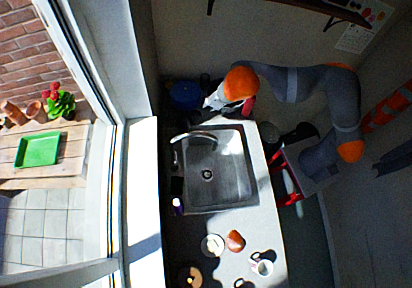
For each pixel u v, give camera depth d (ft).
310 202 6.297
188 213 3.029
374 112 3.546
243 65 2.206
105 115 2.245
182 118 3.479
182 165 3.373
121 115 2.439
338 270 5.004
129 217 2.108
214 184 3.859
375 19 2.641
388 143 3.469
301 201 6.292
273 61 3.902
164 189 3.174
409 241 2.787
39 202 5.407
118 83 2.019
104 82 1.802
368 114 3.738
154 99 3.007
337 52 3.594
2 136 3.524
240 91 2.180
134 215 2.124
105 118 2.302
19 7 1.867
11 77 2.982
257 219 3.081
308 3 2.114
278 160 6.902
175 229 2.914
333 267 5.240
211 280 2.615
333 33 3.119
